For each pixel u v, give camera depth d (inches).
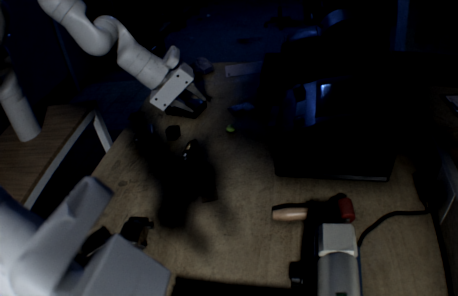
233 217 24.50
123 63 26.32
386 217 22.00
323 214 22.61
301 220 23.37
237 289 19.54
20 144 36.58
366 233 21.24
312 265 17.64
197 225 24.30
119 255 6.53
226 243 22.62
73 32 23.71
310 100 26.16
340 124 22.16
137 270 6.59
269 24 174.11
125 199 27.53
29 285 4.02
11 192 28.92
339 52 34.88
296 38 36.17
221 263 21.31
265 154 30.05
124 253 6.68
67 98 127.40
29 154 34.29
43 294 4.09
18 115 34.72
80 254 22.99
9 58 31.44
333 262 14.53
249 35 161.92
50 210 76.18
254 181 27.38
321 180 26.37
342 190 25.12
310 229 22.58
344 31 33.31
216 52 147.48
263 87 38.22
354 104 26.05
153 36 159.31
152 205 26.57
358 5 30.47
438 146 21.58
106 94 127.69
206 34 172.73
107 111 115.25
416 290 17.03
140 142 33.78
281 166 26.05
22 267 4.07
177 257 22.10
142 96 120.75
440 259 18.31
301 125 23.88
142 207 26.51
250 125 34.20
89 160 91.81
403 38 99.77
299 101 26.98
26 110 35.52
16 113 34.45
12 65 32.07
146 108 40.38
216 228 23.84
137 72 27.03
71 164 91.41
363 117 21.81
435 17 88.95
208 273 20.77
